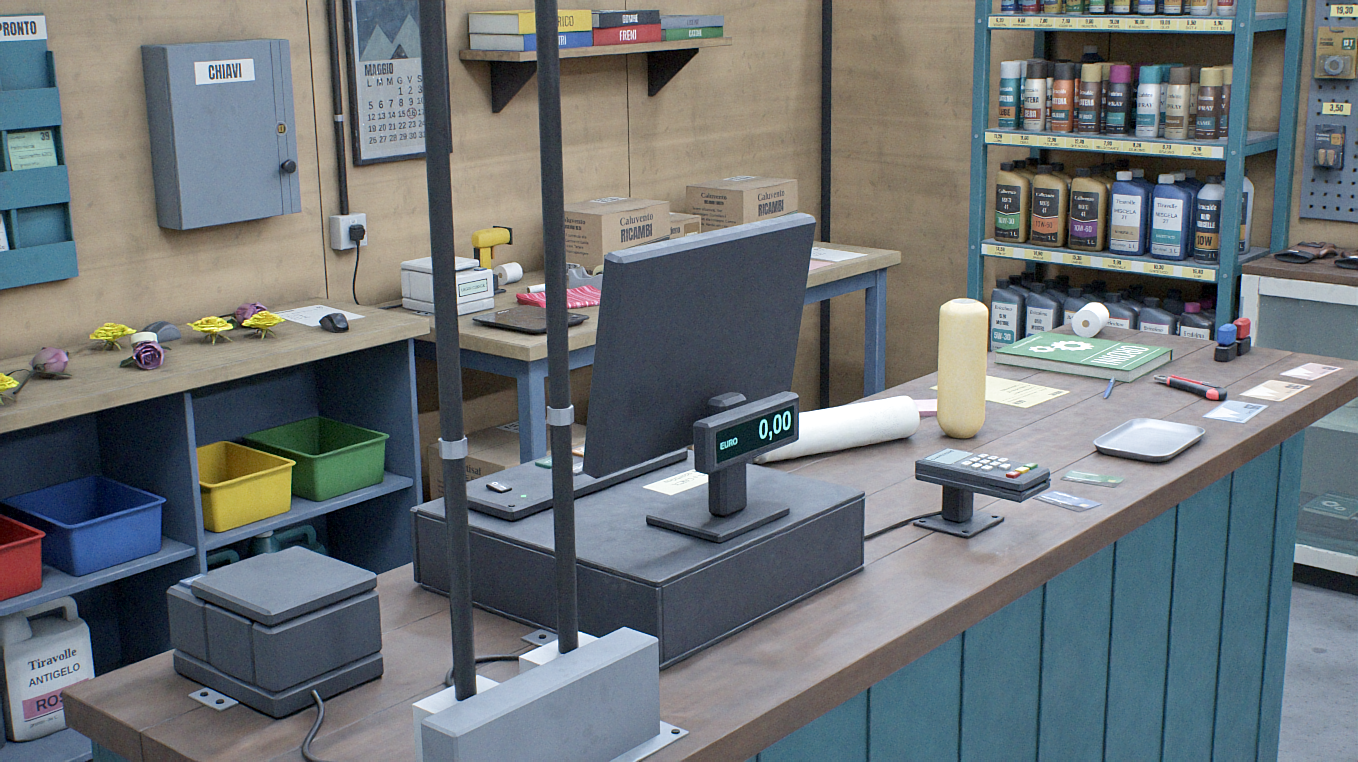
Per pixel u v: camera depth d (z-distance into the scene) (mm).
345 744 1698
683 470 2225
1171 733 2991
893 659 1945
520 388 3970
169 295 3919
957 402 2705
